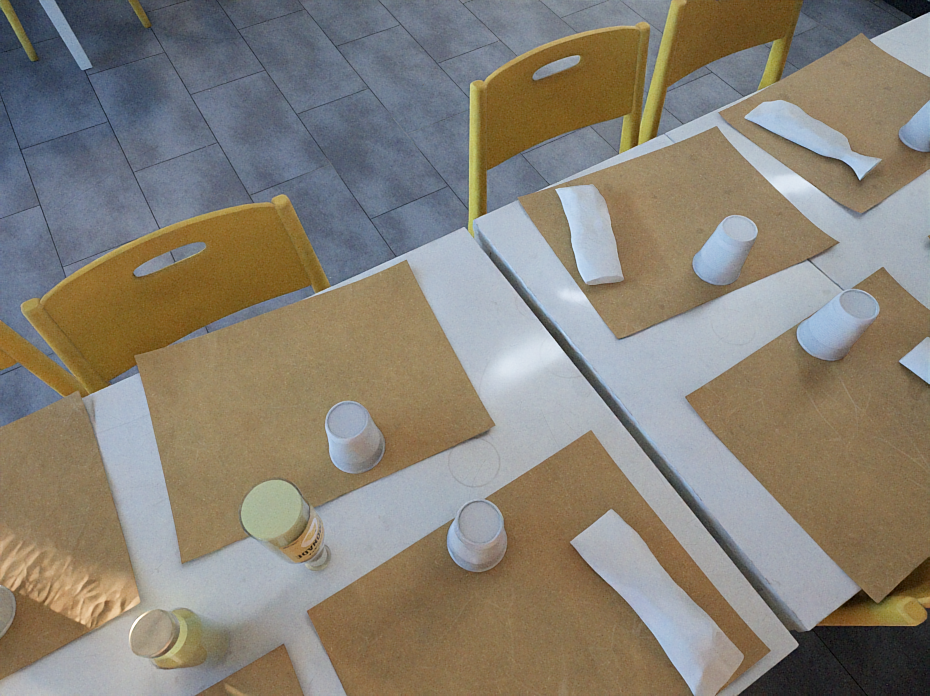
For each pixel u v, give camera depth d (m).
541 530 0.705
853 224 0.951
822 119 1.074
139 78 2.296
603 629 0.652
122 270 0.889
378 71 2.334
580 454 0.752
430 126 2.177
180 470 0.739
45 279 1.815
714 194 0.981
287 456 0.749
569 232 0.939
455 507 0.719
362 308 0.863
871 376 0.812
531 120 1.221
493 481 0.735
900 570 0.686
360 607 0.661
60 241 1.890
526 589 0.672
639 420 0.778
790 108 1.044
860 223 0.952
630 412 0.784
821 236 0.933
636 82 1.256
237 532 0.701
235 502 0.719
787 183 0.996
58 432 0.763
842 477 0.741
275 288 1.051
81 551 0.689
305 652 0.640
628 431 0.819
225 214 0.915
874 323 0.856
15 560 0.684
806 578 0.682
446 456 0.751
